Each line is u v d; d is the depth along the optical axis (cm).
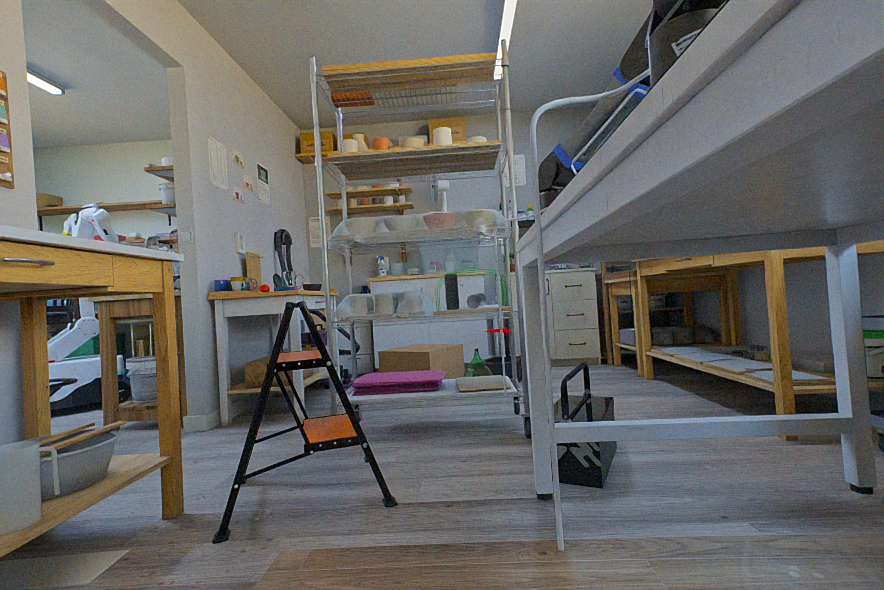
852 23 20.9
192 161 262.9
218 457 208.5
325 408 293.8
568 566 108.7
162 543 133.4
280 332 138.4
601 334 435.3
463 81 225.8
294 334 265.0
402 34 303.4
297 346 264.8
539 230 42.8
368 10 277.2
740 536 117.9
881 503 132.2
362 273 447.3
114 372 272.4
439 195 444.5
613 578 103.4
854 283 138.6
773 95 26.0
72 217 366.0
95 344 404.2
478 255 441.9
